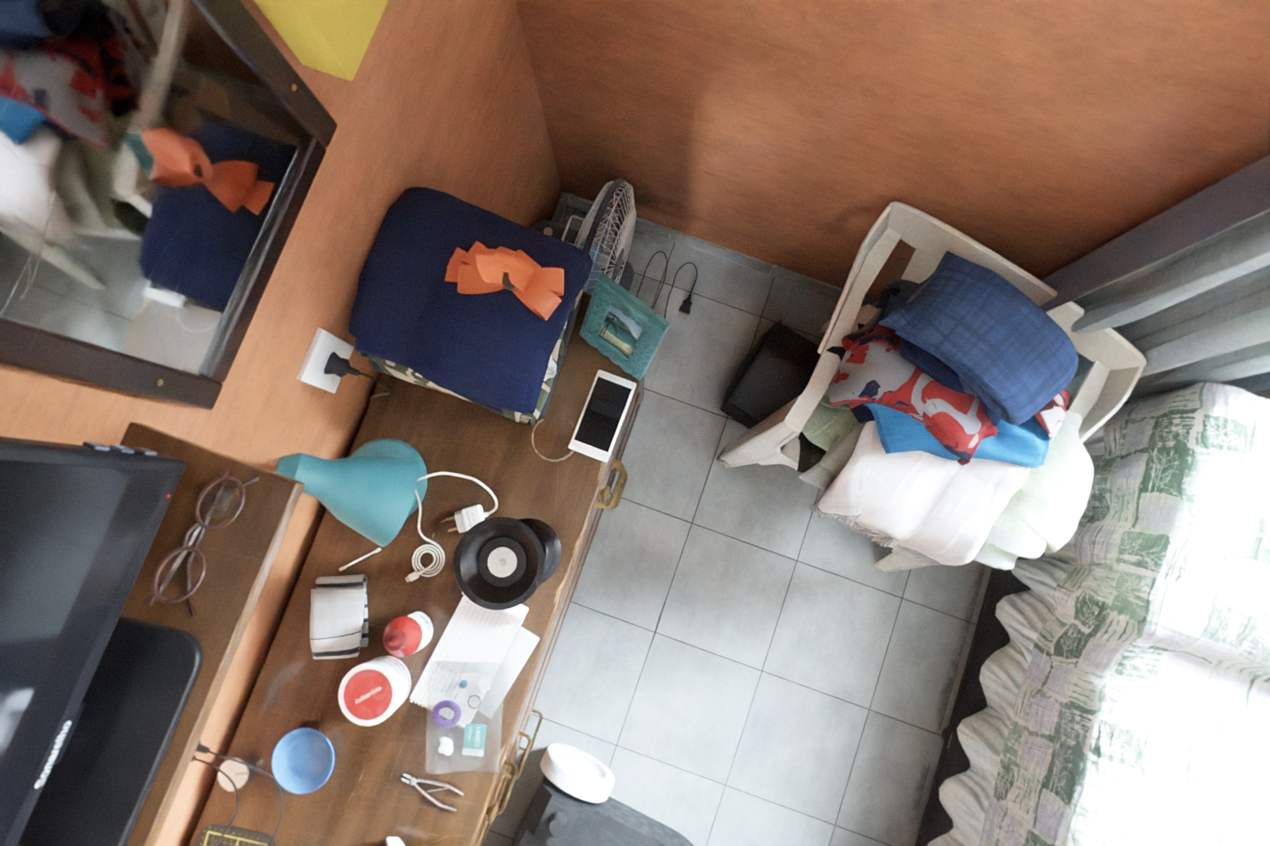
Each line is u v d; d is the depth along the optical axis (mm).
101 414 722
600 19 1337
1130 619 1421
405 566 1252
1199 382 1532
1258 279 1234
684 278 2243
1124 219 1365
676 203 2003
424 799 1200
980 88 1167
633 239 2257
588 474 1279
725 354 2212
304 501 1221
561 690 2068
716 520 2142
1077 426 1500
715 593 2113
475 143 1417
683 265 2245
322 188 963
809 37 1192
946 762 1945
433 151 1249
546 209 2093
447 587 1248
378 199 1120
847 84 1272
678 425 2179
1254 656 1360
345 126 966
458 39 1197
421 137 1188
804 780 2045
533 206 1954
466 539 1011
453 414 1290
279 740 1209
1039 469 1462
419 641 1166
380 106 1033
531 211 1952
